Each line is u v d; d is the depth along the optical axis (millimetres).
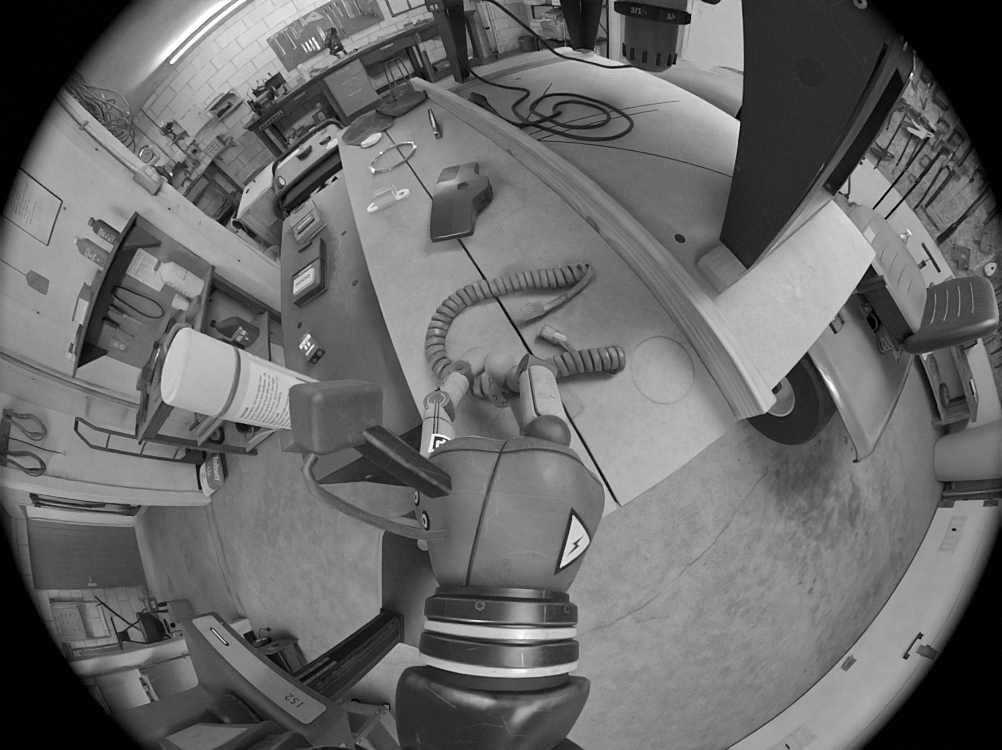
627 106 353
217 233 749
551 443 104
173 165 1582
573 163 318
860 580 469
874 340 402
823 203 213
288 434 341
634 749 506
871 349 402
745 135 127
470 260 295
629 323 243
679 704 581
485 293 262
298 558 1136
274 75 1522
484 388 232
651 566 878
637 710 624
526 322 262
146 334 675
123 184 252
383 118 481
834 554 611
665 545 893
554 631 66
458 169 312
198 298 660
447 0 209
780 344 205
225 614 1073
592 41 415
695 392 214
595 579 909
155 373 683
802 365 557
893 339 319
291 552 1153
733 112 453
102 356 489
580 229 282
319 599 1049
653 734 529
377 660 572
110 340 515
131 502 723
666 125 323
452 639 63
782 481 832
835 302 196
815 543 678
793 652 487
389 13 1611
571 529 90
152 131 979
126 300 503
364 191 387
